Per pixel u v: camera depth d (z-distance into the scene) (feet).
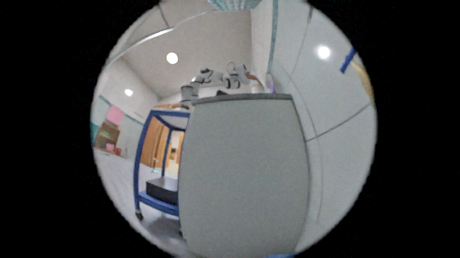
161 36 2.443
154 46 2.894
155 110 1.379
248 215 0.569
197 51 4.433
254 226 0.486
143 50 2.662
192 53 4.512
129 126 4.413
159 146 5.700
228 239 0.410
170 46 3.473
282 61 1.103
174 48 3.738
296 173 0.687
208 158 0.914
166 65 4.905
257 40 2.256
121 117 3.351
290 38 0.632
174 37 2.935
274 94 1.126
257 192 0.683
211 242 0.377
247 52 4.667
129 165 2.531
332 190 0.253
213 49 4.447
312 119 0.676
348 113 0.232
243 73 1.899
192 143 1.023
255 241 0.358
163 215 0.842
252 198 0.660
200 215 0.598
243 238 0.406
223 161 0.880
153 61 4.058
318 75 0.468
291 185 0.642
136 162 0.847
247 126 1.021
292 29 0.489
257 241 0.354
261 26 1.384
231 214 0.595
